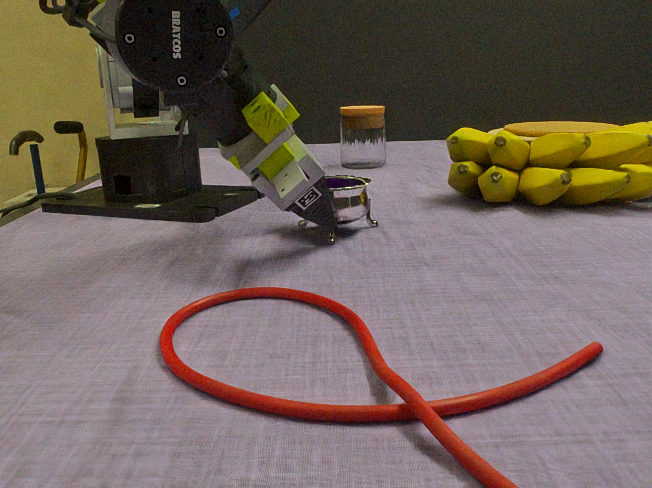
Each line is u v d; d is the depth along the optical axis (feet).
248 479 0.669
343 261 1.424
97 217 1.966
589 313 1.079
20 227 1.870
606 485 0.635
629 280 1.233
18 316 1.156
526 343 0.972
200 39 1.046
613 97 3.635
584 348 0.901
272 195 1.327
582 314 1.076
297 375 0.897
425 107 3.655
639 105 3.648
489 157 1.995
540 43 3.547
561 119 3.674
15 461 0.710
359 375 0.891
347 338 1.016
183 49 1.043
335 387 0.860
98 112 5.544
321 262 1.422
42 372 0.930
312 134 3.702
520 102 3.645
